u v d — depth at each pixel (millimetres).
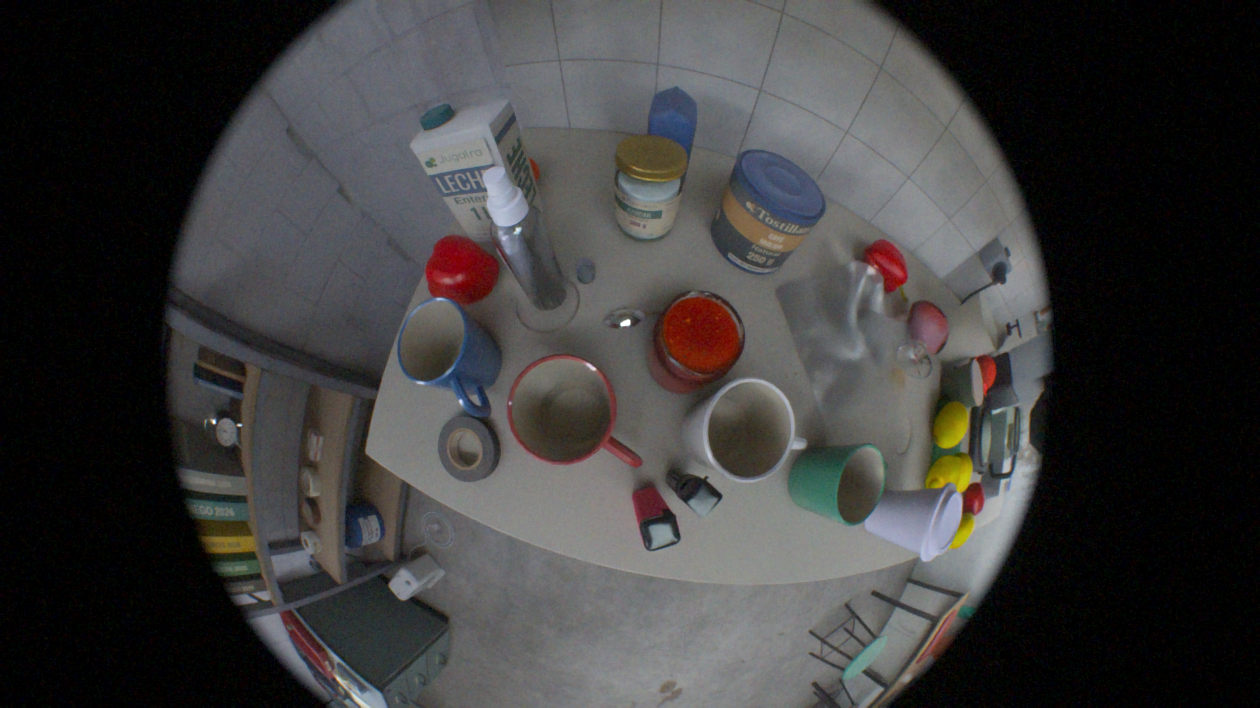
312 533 537
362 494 976
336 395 696
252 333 381
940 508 113
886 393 279
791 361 297
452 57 248
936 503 120
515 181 254
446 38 201
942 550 86
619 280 327
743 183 227
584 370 233
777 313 312
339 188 632
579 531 261
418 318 237
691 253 335
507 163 227
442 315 258
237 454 249
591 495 271
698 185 366
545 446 234
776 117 273
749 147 352
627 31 205
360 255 861
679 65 247
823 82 171
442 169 215
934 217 226
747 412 267
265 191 279
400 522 981
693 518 260
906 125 133
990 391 182
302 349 663
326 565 519
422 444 287
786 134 294
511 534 261
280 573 323
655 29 194
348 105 283
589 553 254
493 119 177
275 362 371
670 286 324
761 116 284
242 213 215
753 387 219
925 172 172
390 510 962
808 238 341
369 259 921
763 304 316
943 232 231
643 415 289
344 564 565
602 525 262
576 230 348
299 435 659
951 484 118
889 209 296
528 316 320
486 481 276
